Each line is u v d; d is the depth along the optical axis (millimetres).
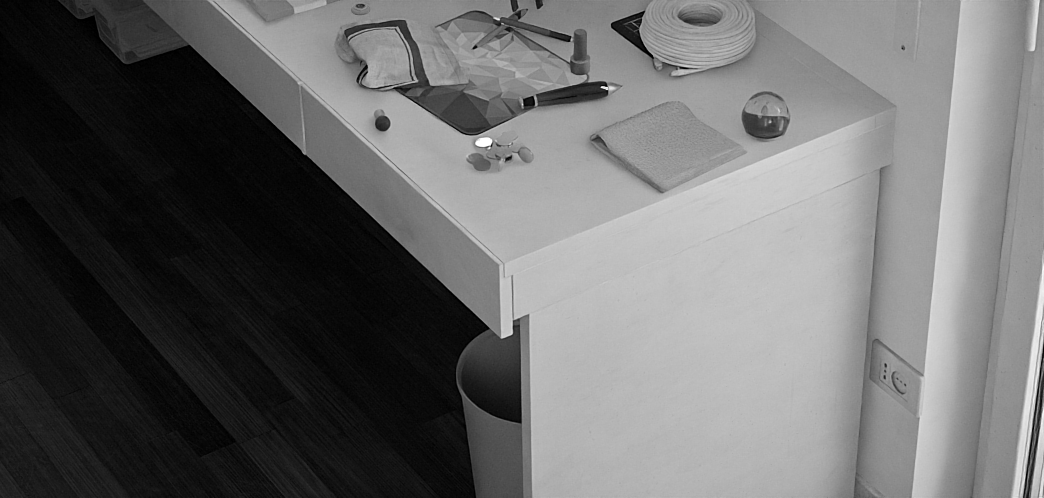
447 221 3404
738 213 3531
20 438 4217
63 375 4354
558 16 3832
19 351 4411
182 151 4925
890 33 3570
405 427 4230
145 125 5003
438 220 3427
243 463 4158
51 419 4257
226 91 5104
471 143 3548
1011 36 3508
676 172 3462
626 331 3518
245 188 4817
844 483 3996
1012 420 3818
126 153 4922
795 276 3672
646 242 3451
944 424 3878
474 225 3384
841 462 3964
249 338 4434
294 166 4877
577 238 3369
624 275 3458
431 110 3614
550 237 3360
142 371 4361
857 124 3584
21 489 4111
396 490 4099
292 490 4102
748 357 3701
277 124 3809
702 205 3480
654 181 3445
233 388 4320
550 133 3567
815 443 3900
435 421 4241
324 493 4095
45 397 4306
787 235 3616
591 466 3618
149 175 4858
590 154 3522
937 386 3818
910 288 3738
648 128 3546
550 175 3480
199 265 4614
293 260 4624
